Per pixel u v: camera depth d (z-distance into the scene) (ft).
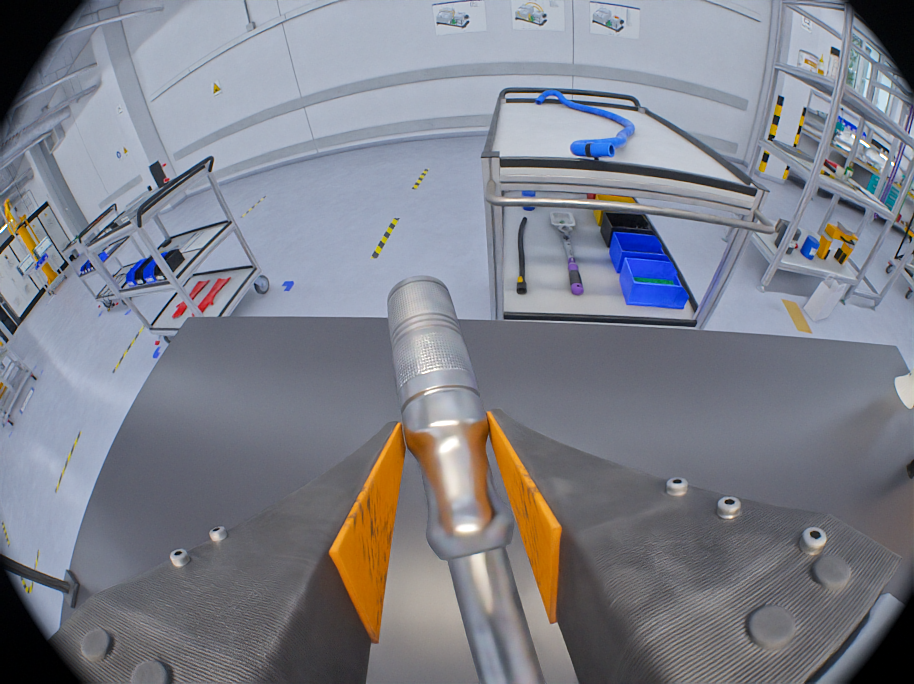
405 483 1.189
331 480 0.184
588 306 2.495
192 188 14.426
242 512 1.107
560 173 1.555
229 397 1.528
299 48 9.117
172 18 6.211
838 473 0.837
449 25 8.589
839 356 1.245
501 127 2.247
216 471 1.235
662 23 6.954
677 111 9.616
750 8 4.830
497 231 1.896
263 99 10.841
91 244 3.073
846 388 1.098
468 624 0.201
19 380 5.236
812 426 1.036
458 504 0.250
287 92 10.705
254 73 9.742
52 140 8.544
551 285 2.694
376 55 9.634
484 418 0.313
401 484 1.187
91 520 0.947
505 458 0.236
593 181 1.555
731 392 1.262
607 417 1.286
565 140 1.922
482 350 1.589
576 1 7.181
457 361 0.337
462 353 0.352
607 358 1.483
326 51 9.363
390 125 12.059
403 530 1.066
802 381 1.208
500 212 1.795
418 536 1.049
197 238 4.649
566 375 1.447
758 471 0.990
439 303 0.385
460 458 0.276
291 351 1.709
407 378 0.326
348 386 1.518
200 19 6.840
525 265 2.905
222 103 10.673
